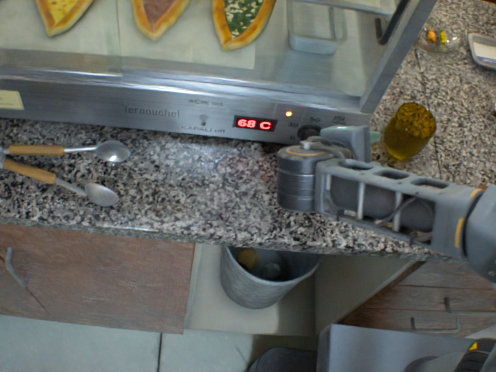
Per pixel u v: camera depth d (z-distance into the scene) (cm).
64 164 81.2
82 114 81.0
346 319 133.5
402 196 50.8
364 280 119.7
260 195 83.4
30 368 152.1
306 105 77.4
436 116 96.7
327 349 83.8
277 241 80.2
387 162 89.9
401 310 122.9
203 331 165.9
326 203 57.7
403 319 131.3
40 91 75.6
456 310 111.3
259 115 79.9
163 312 129.5
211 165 84.7
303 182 60.0
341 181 56.8
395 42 64.6
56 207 77.6
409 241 50.5
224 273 148.0
